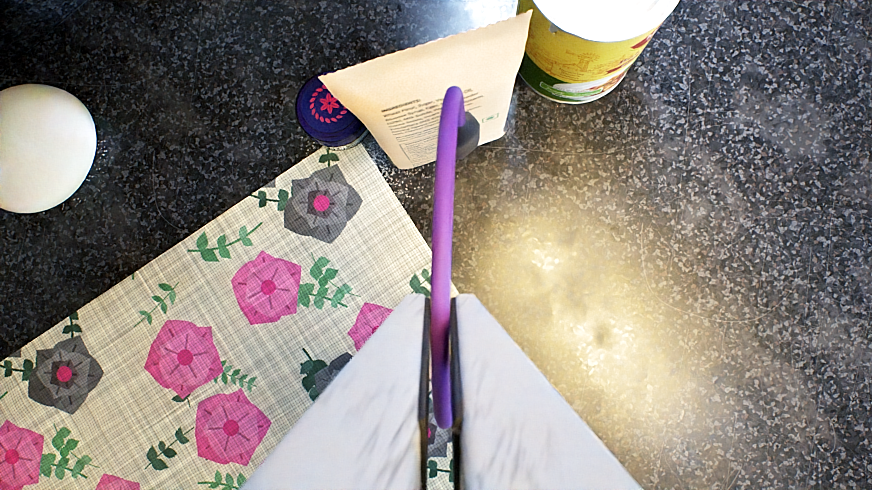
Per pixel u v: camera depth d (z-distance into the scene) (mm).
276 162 396
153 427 391
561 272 380
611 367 375
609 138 382
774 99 376
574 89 357
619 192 380
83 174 394
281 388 387
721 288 373
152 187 401
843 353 366
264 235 392
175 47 404
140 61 406
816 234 370
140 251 400
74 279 402
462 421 94
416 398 98
